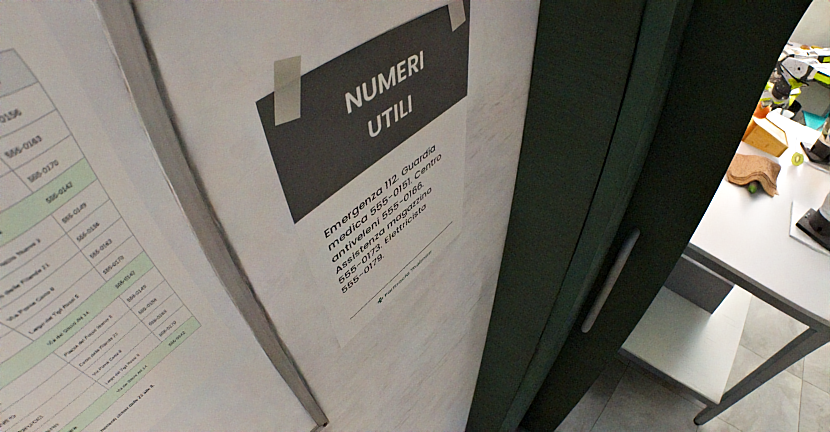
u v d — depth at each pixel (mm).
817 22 2652
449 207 494
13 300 147
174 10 167
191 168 218
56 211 150
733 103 499
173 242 217
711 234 1147
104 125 156
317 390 450
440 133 405
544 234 653
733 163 1361
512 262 744
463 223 553
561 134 529
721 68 485
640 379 1717
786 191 1276
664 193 664
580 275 643
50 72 127
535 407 1427
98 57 141
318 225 326
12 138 126
